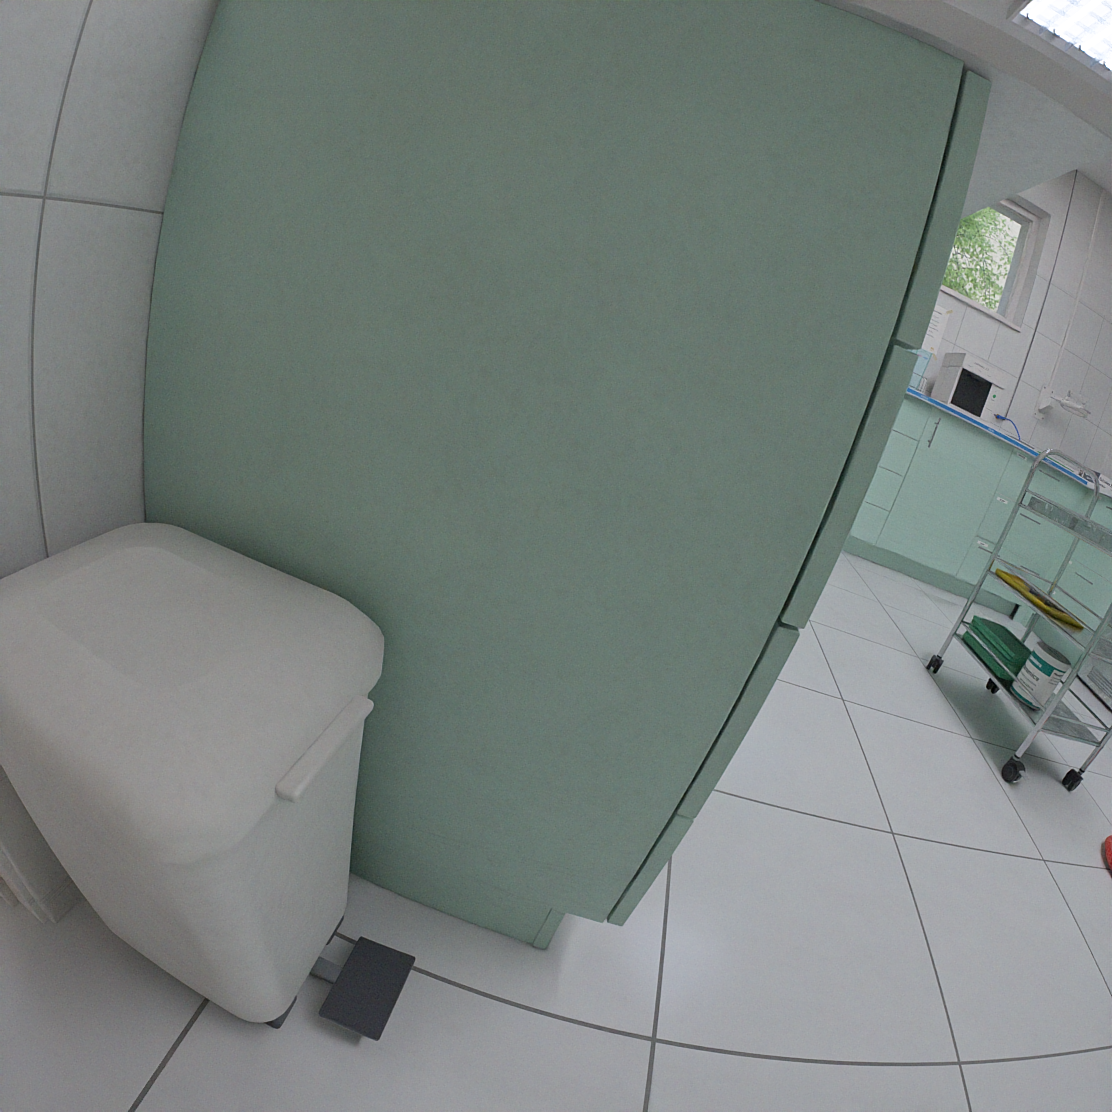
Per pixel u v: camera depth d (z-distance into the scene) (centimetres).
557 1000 48.0
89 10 15.7
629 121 24.8
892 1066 42.8
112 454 35.9
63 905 35.2
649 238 27.3
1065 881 74.7
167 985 35.0
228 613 29.3
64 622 23.0
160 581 29.5
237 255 31.5
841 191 24.1
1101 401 241.2
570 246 28.2
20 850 30.2
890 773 100.4
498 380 31.9
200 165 29.2
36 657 20.4
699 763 39.2
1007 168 27.4
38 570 26.0
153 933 27.2
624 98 24.3
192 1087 27.6
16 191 18.8
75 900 37.0
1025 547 235.5
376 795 47.8
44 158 19.4
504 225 28.3
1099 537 97.5
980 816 91.5
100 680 21.1
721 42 21.9
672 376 29.9
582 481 33.2
